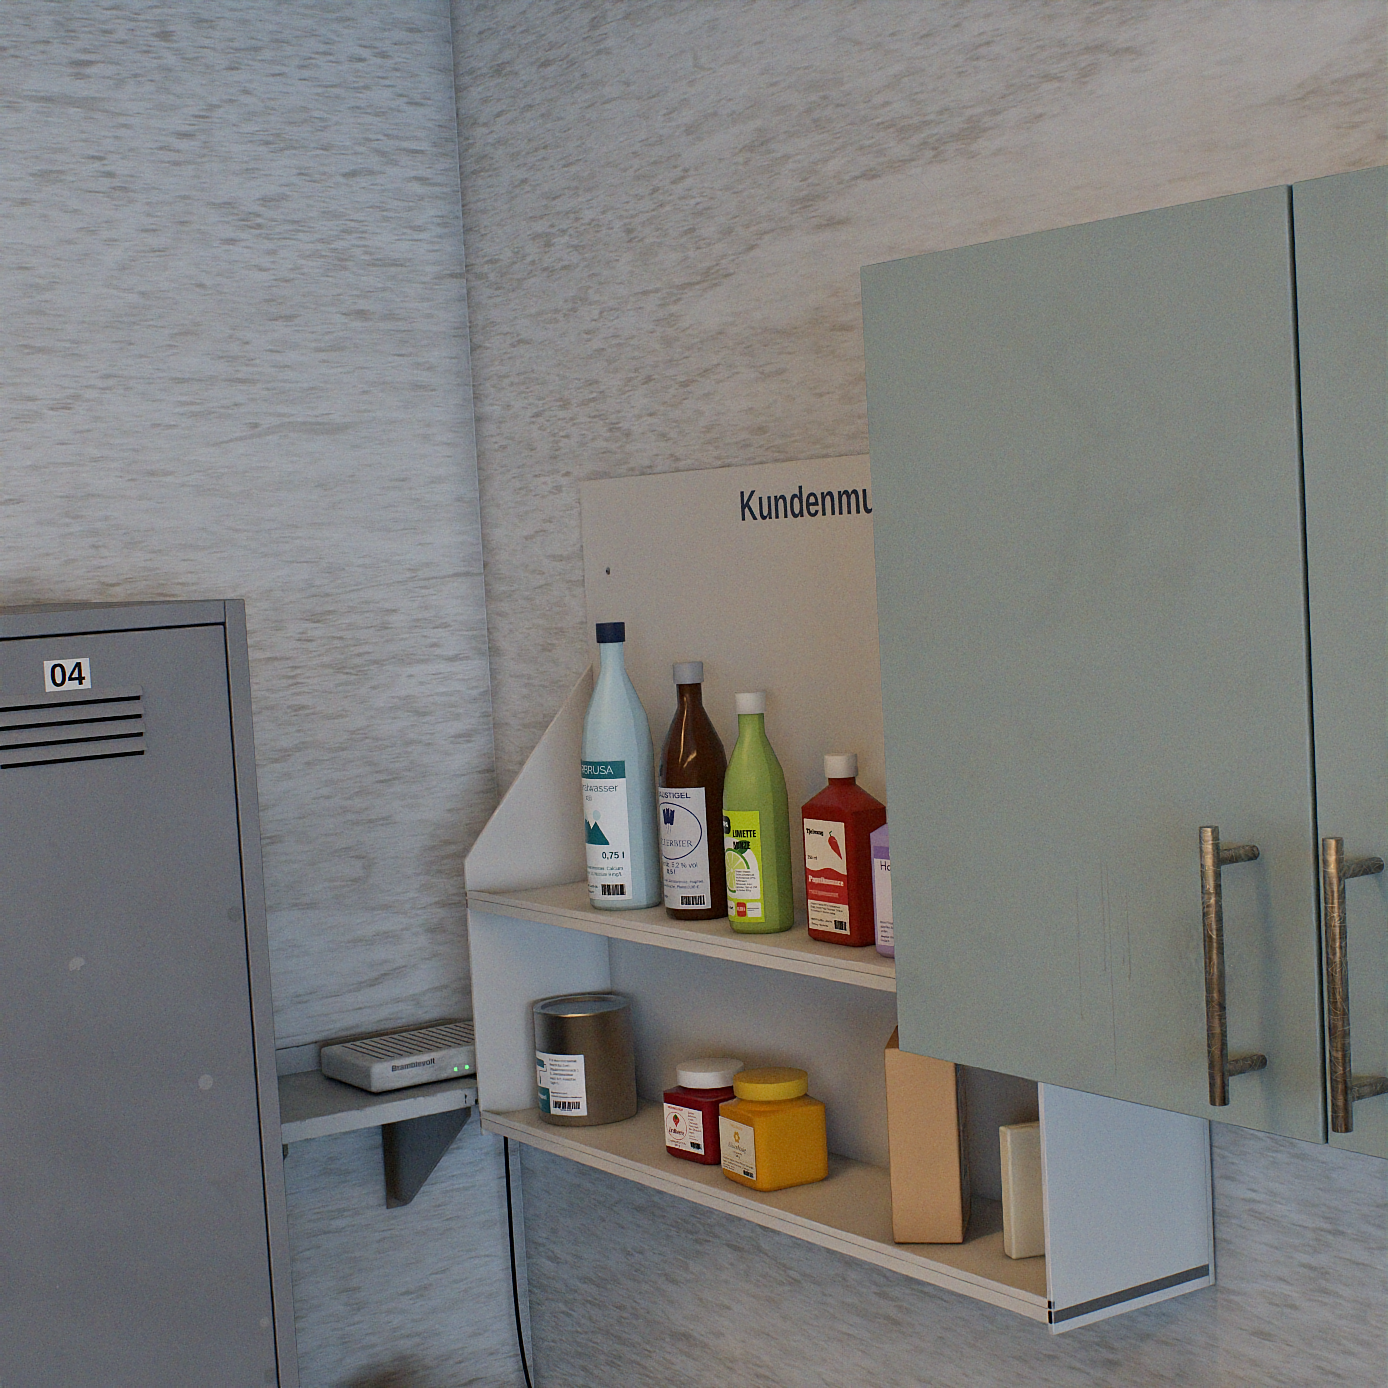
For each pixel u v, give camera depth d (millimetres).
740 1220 2535
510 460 2792
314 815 2750
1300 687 1412
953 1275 1961
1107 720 1547
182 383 2646
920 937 1722
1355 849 1388
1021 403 1588
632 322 2559
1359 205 1346
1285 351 1400
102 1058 2089
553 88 2648
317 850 2753
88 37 2575
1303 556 1405
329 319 2745
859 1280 2372
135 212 2610
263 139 2693
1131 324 1500
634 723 2430
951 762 1678
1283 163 1813
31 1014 2052
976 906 1669
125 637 2092
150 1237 2118
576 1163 2805
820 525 2306
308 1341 2762
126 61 2600
